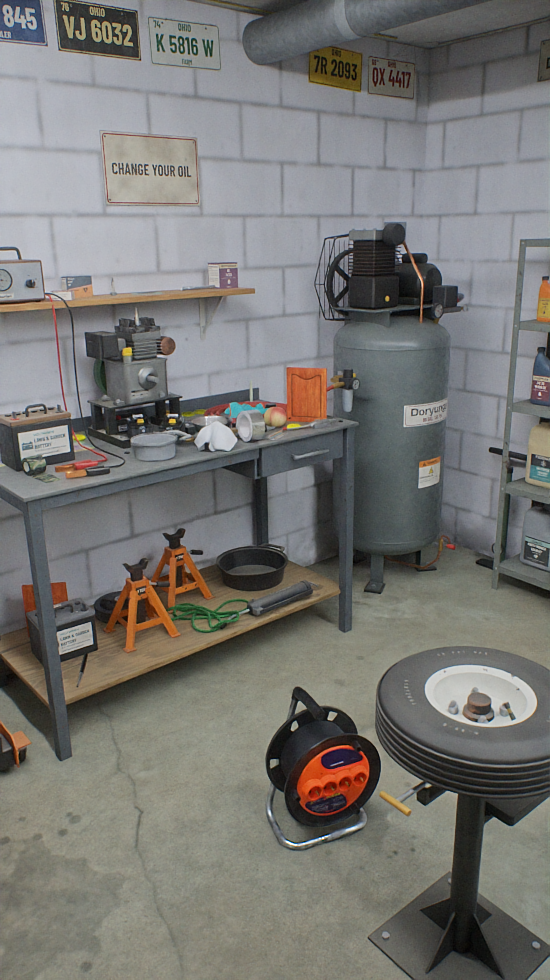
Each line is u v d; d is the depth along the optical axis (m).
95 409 2.674
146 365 2.609
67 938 1.792
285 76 3.027
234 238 3.057
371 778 2.054
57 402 2.747
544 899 1.874
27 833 2.111
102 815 2.172
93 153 2.613
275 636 3.125
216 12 2.775
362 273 3.123
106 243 2.721
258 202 3.089
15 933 1.807
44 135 2.496
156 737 2.506
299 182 3.195
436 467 3.359
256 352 3.266
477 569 3.712
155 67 2.680
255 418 2.579
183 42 2.721
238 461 2.563
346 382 3.064
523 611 3.294
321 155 3.234
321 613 3.308
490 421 3.676
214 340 3.114
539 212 3.248
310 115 3.149
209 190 2.933
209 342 3.101
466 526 3.933
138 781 2.305
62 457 2.417
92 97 2.566
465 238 3.557
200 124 2.842
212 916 1.843
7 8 2.336
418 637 3.097
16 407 2.656
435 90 3.506
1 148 2.422
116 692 2.759
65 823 2.144
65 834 2.105
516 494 3.298
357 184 3.400
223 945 1.767
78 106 2.543
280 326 3.316
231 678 2.833
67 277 2.568
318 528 3.775
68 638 2.591
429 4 2.260
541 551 3.374
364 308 3.166
